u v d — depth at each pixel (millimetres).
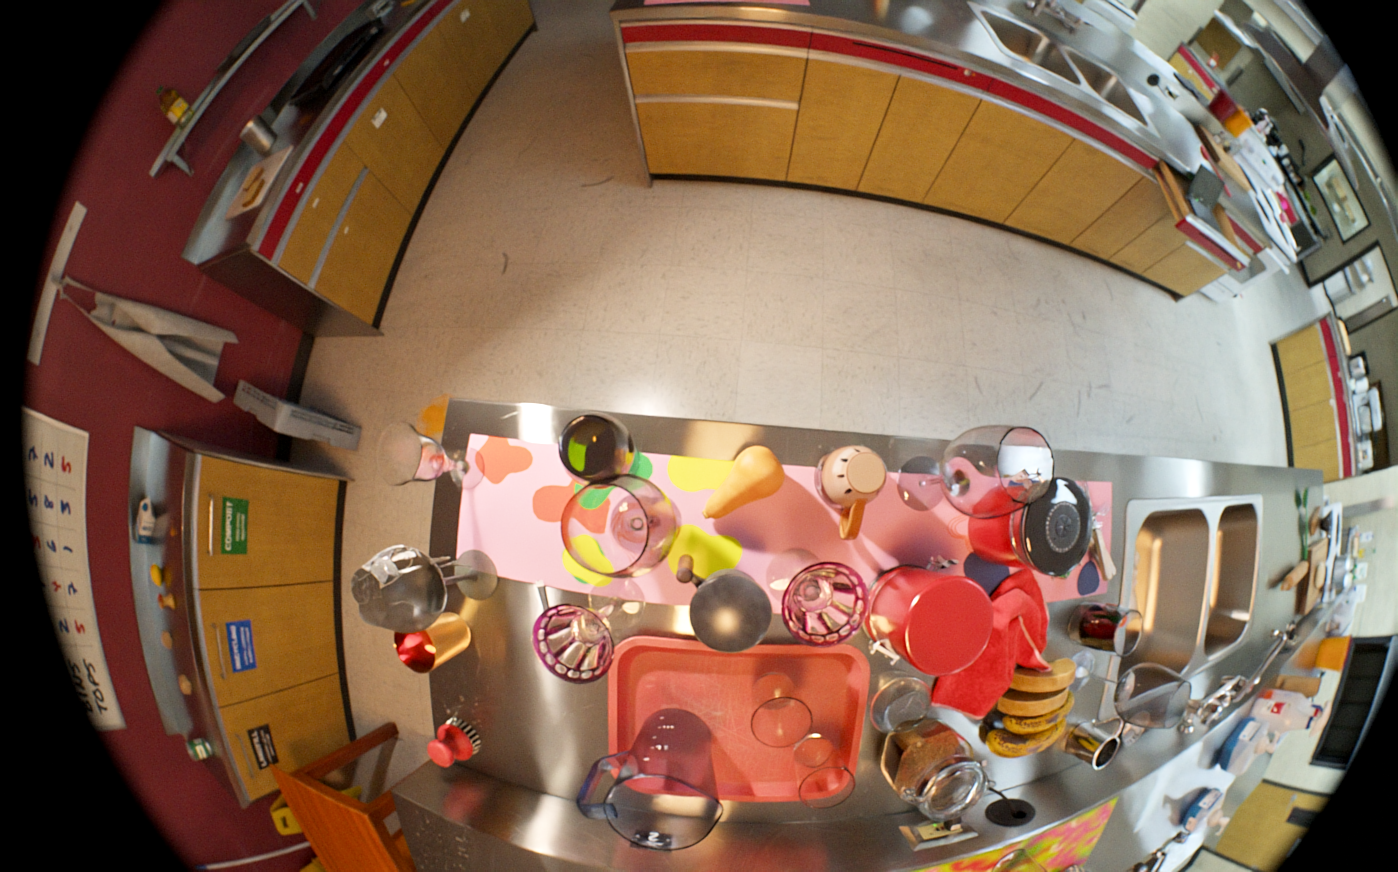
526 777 490
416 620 361
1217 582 692
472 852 329
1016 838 342
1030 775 488
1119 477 606
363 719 1222
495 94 1954
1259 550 559
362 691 1258
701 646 531
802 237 1715
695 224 1721
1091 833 322
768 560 576
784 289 1661
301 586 1074
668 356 1596
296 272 1006
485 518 579
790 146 1455
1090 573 569
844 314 1644
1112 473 607
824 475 551
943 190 1546
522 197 1757
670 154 1543
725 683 536
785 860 390
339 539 1385
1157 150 875
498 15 1634
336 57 845
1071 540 430
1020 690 524
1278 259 1023
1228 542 687
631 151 1814
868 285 1675
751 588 422
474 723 507
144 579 426
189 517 558
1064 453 614
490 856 331
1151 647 658
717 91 1215
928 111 1163
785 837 446
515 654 538
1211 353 1699
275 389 1359
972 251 1732
